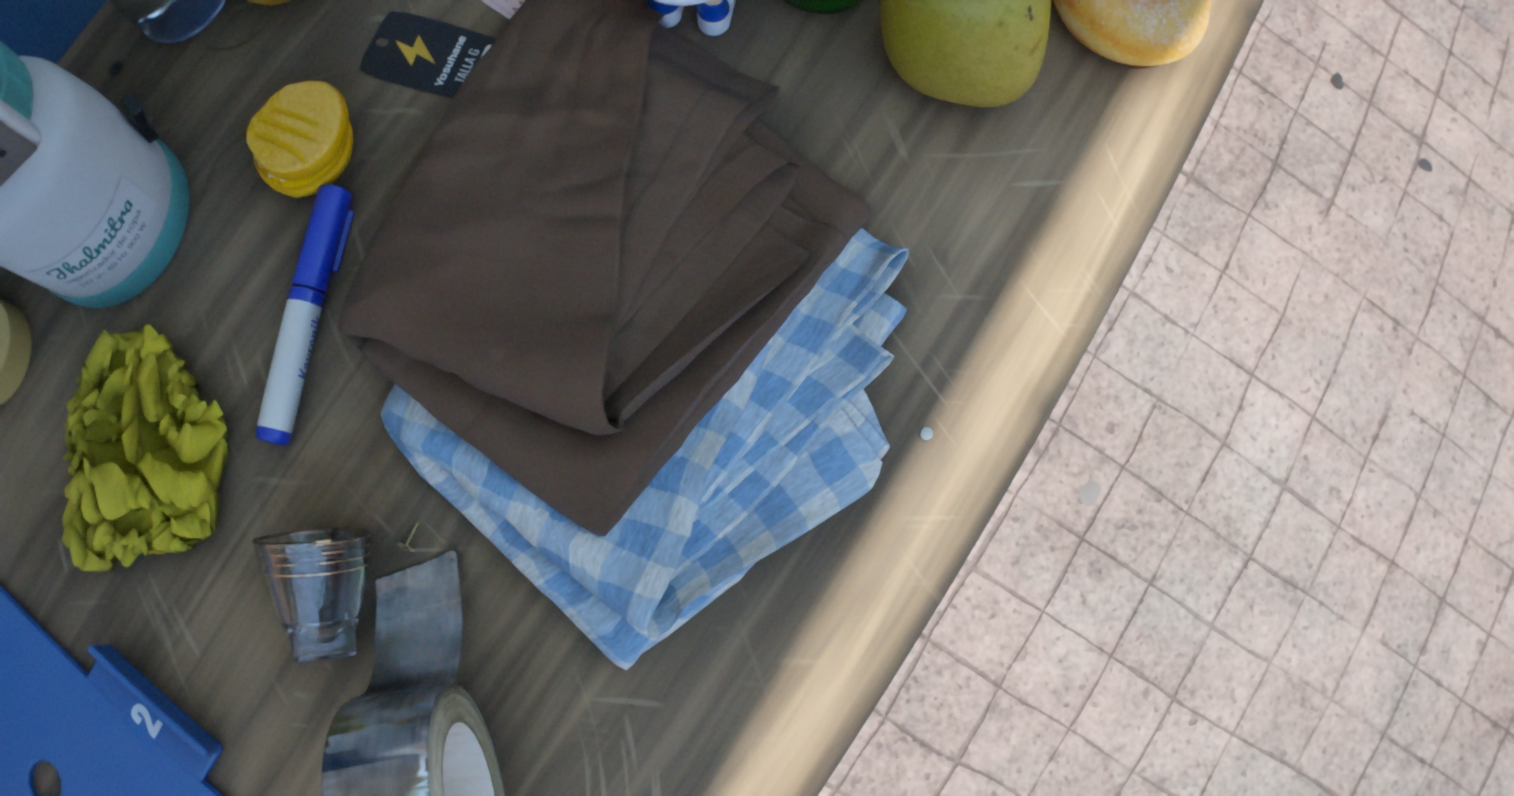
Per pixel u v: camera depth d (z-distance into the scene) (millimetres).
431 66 462
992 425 431
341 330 403
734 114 423
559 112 423
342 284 439
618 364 400
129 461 392
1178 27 440
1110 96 467
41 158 338
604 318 394
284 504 417
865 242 443
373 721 329
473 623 408
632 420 394
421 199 413
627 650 389
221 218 445
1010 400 434
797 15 473
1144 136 463
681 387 395
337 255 437
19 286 436
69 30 556
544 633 408
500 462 390
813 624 412
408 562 413
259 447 422
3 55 315
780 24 471
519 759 396
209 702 397
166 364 418
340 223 435
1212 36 478
